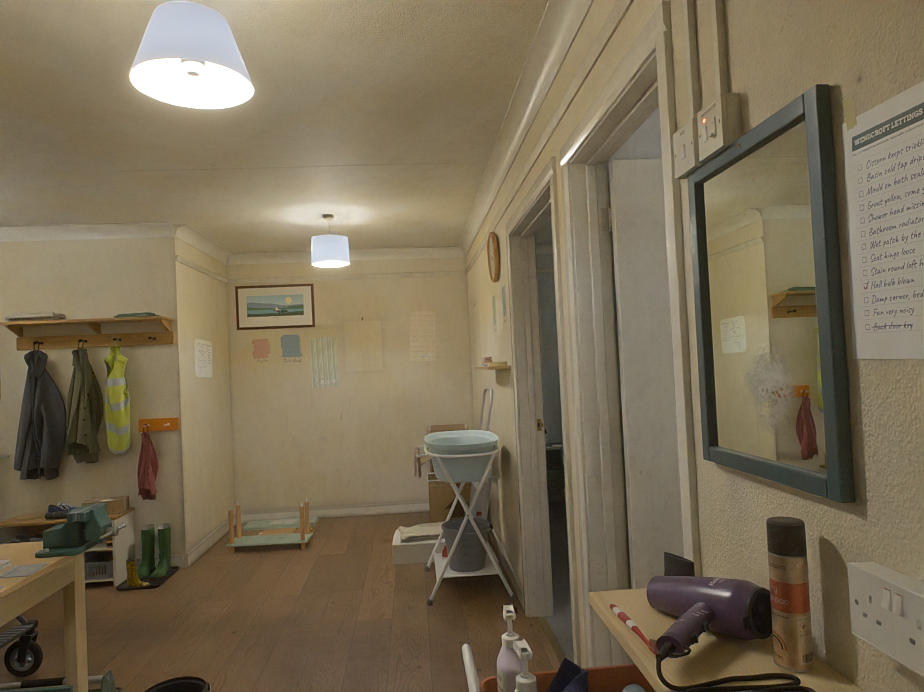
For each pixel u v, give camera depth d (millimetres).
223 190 3793
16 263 4489
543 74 2379
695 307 1204
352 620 3426
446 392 5967
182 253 4724
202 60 1541
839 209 826
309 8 1933
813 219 845
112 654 3141
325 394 5880
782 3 928
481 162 3492
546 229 5359
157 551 4506
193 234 4855
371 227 4973
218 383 5461
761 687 828
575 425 2161
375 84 2472
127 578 4103
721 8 1091
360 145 3138
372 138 3050
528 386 3382
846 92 803
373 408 5910
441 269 5997
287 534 5053
